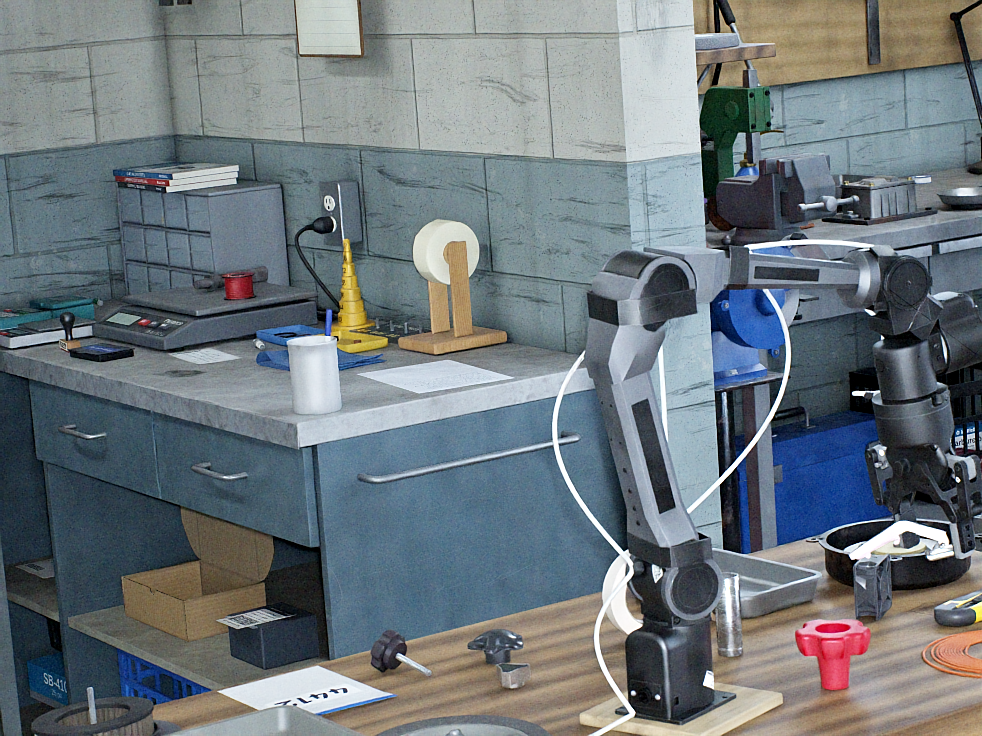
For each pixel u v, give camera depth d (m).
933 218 5.546
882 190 5.549
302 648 4.278
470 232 4.282
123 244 5.143
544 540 4.018
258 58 4.892
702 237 4.071
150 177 4.915
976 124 6.537
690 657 2.381
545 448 3.939
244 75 4.949
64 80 5.089
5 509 5.093
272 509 3.872
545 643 2.691
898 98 6.374
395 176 4.544
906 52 6.348
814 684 2.486
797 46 6.144
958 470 2.441
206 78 5.082
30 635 5.153
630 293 2.296
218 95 5.051
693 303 2.322
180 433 4.095
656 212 4.013
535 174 4.181
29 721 5.056
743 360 4.383
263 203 4.869
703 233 4.071
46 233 5.102
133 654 4.451
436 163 4.425
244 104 4.968
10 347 4.613
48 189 5.095
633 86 3.961
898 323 2.439
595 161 4.037
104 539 4.694
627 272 2.323
